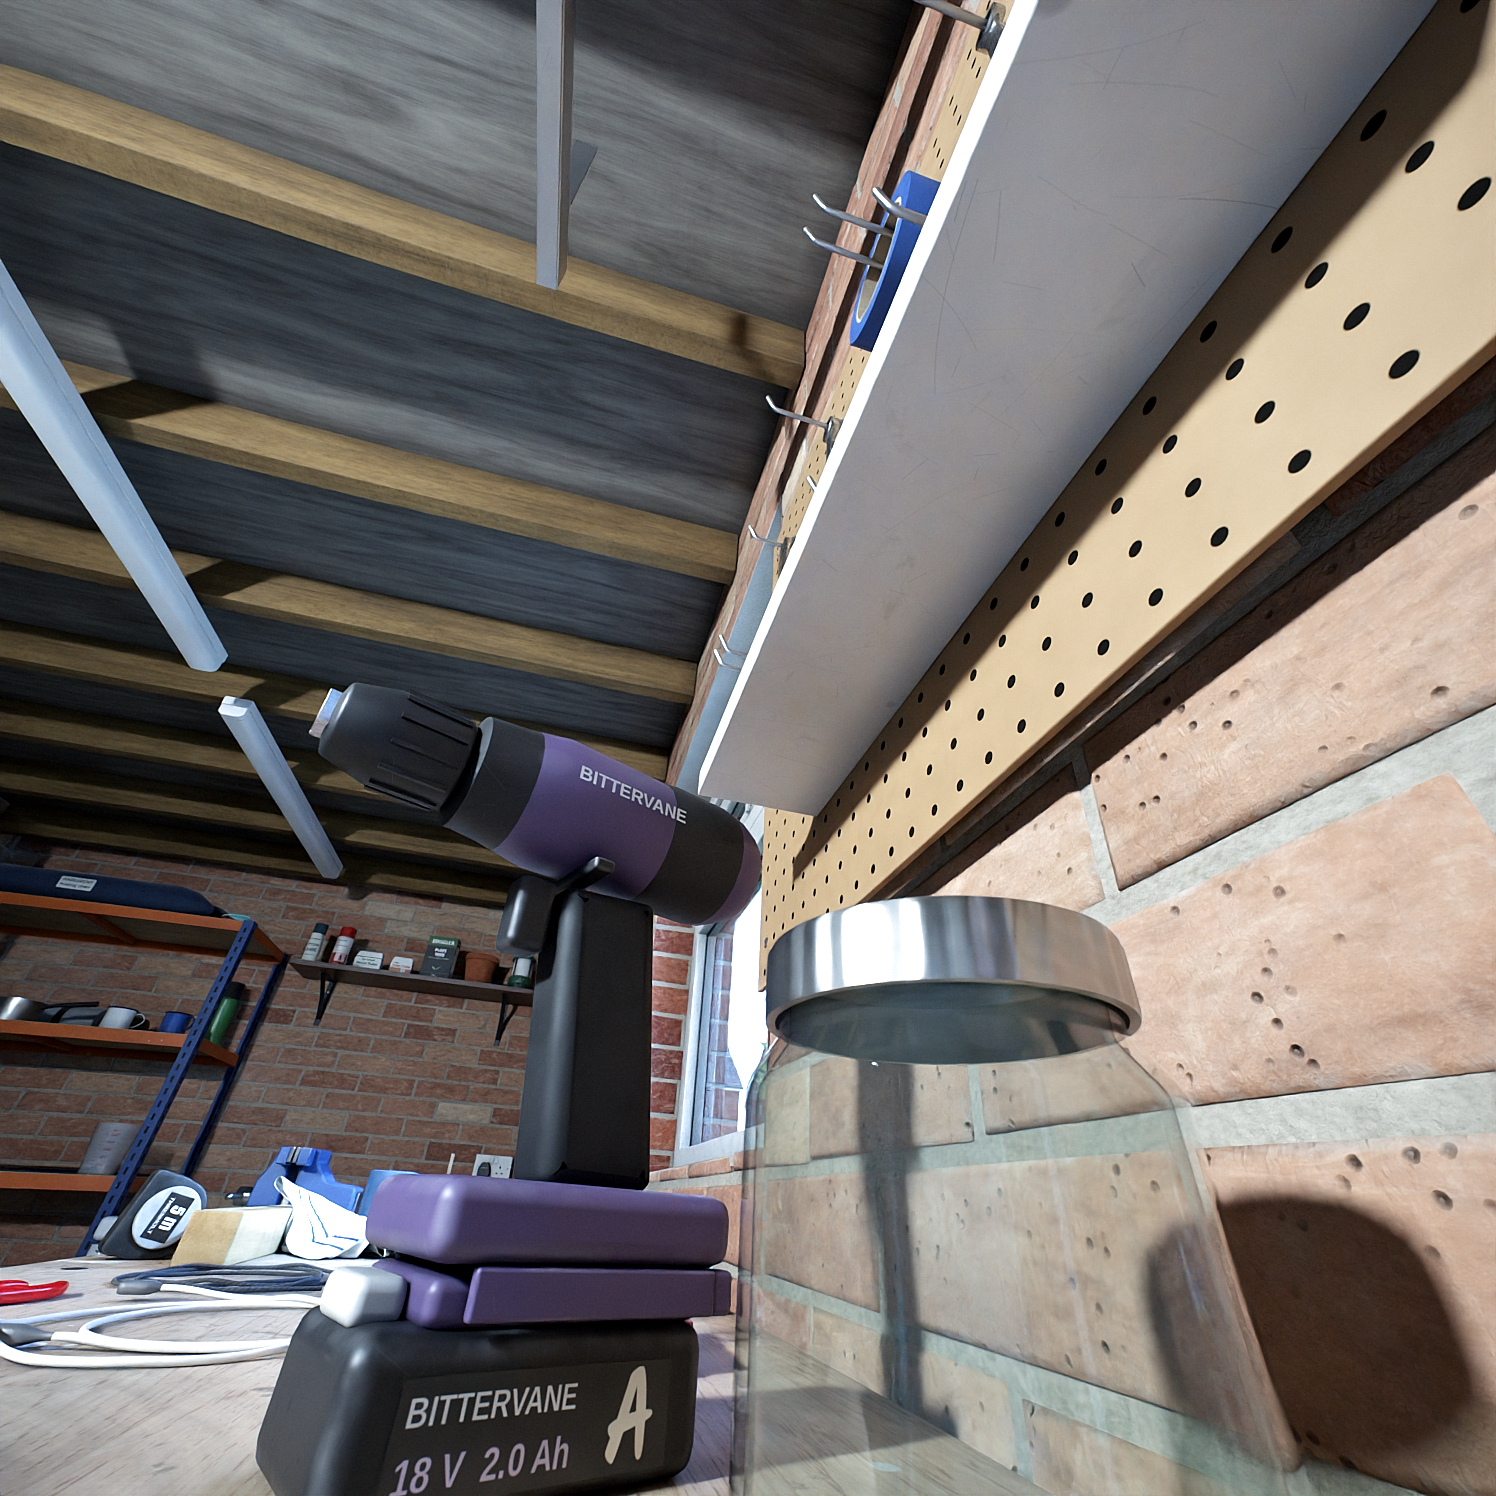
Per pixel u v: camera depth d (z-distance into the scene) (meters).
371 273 1.153
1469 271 0.156
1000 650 0.318
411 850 2.795
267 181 0.990
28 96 0.944
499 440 1.391
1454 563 0.169
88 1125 2.556
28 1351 0.322
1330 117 0.194
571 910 0.285
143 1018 2.502
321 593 1.721
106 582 1.625
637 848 0.307
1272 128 0.196
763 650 0.385
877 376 0.257
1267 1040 0.190
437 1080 2.906
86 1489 0.184
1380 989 0.167
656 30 0.900
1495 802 0.155
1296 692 0.200
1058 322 0.238
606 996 0.277
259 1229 0.725
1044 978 0.116
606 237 1.088
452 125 0.990
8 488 1.571
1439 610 0.169
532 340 1.225
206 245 1.138
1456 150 0.165
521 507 1.419
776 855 0.636
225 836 3.064
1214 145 0.199
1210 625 0.238
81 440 1.251
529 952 0.276
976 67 0.506
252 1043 2.810
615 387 1.287
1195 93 0.191
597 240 1.092
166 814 2.652
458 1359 0.184
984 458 0.281
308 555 1.676
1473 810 0.158
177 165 0.953
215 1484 0.191
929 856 0.401
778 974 0.142
